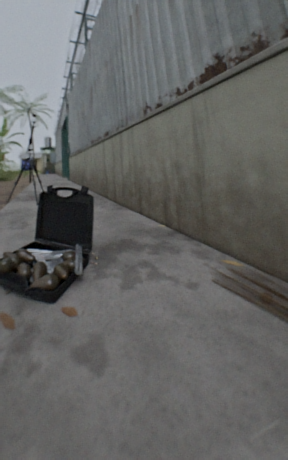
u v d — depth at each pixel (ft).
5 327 1.517
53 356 1.266
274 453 0.741
